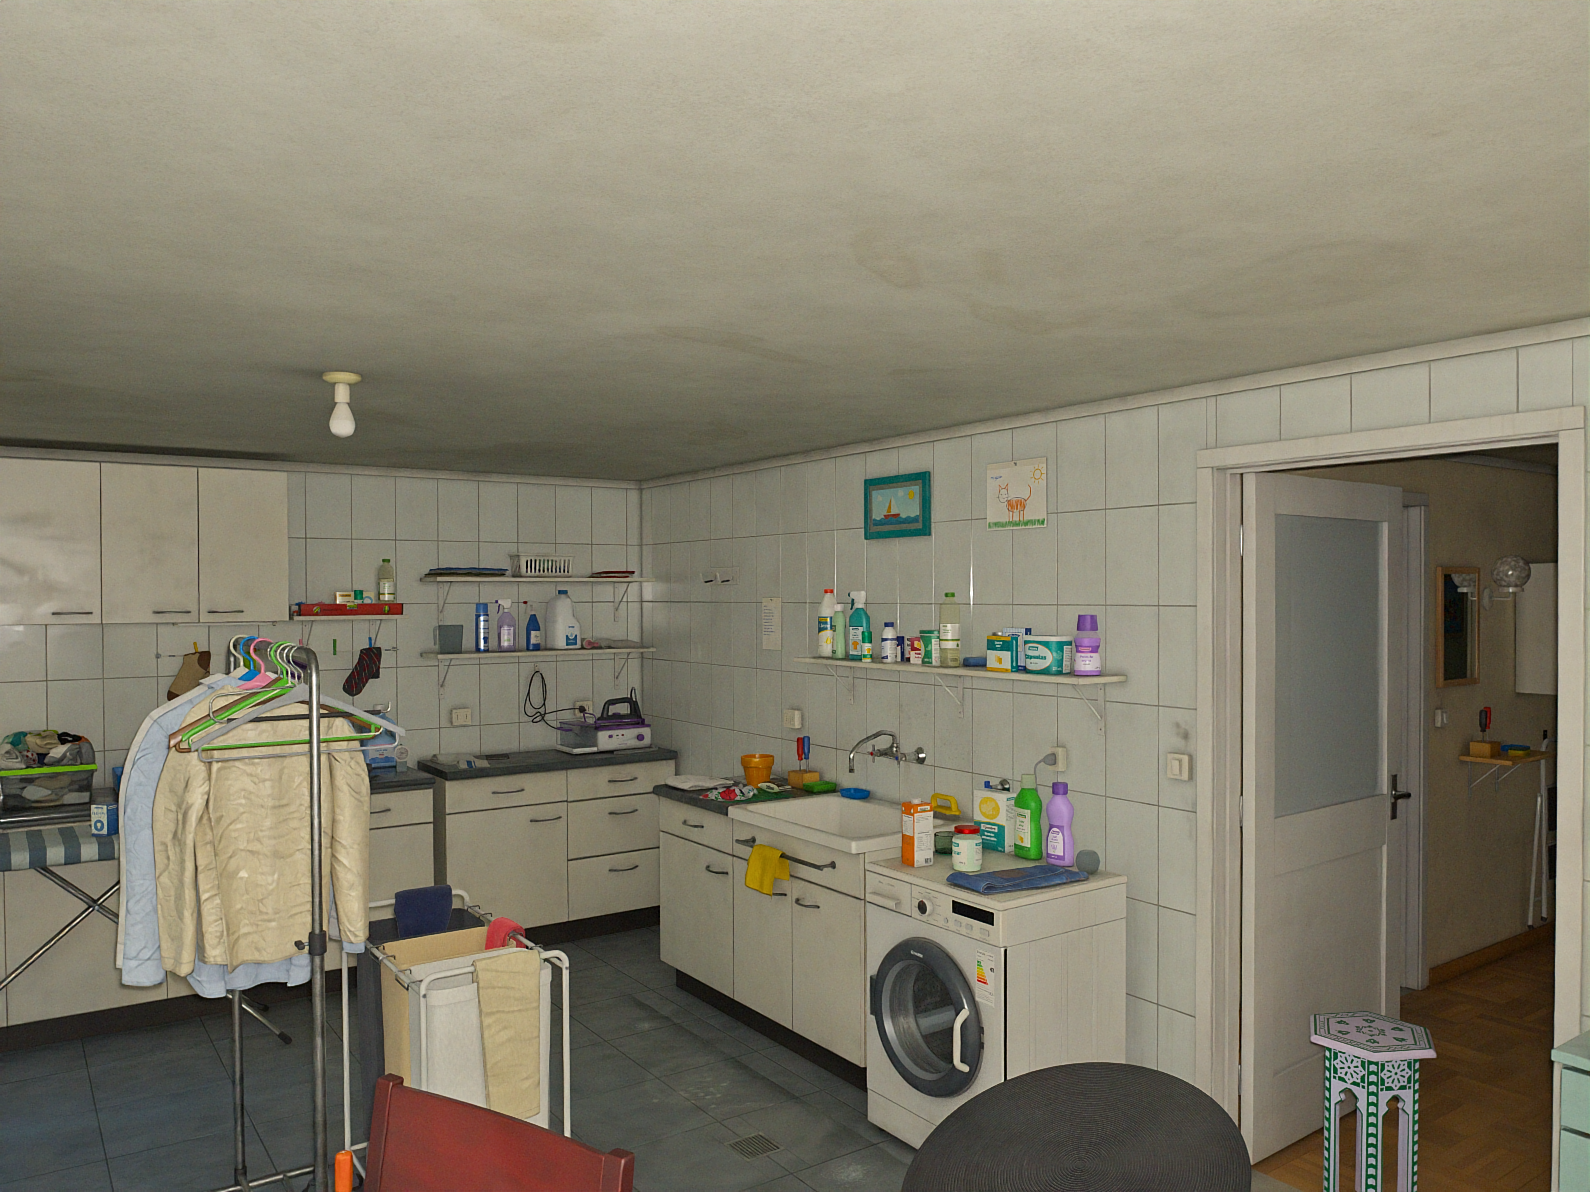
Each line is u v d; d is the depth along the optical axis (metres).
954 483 4.242
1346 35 1.248
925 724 4.386
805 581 5.018
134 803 2.699
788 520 5.120
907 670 4.130
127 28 1.218
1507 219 1.869
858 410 3.848
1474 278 2.226
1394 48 1.278
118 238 1.941
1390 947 3.886
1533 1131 3.597
